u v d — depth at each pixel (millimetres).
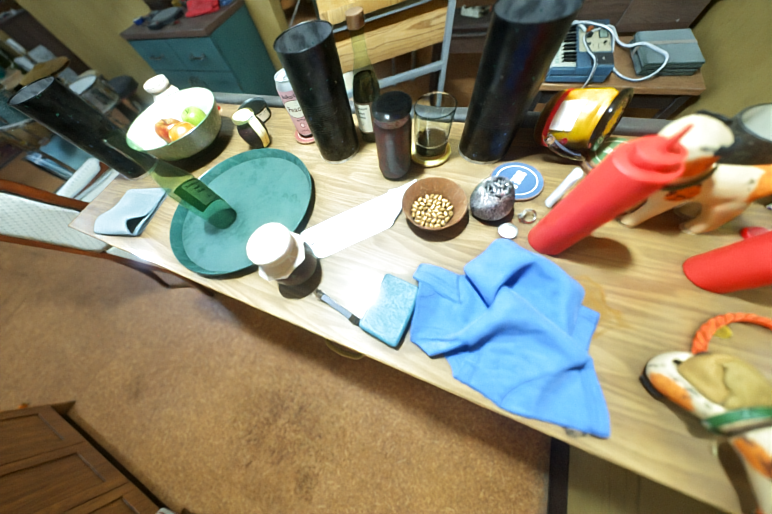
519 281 303
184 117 548
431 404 1031
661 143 182
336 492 956
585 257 318
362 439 1019
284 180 486
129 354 1403
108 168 1258
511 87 297
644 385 250
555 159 396
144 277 1651
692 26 816
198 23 1235
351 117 429
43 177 2537
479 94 330
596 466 703
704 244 300
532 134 429
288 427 1089
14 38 2665
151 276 1438
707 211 276
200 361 1305
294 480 998
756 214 304
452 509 876
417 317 308
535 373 254
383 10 723
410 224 390
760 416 178
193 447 1122
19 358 1533
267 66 1585
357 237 396
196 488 1047
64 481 919
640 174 189
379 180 445
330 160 482
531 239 332
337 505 938
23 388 1429
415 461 956
